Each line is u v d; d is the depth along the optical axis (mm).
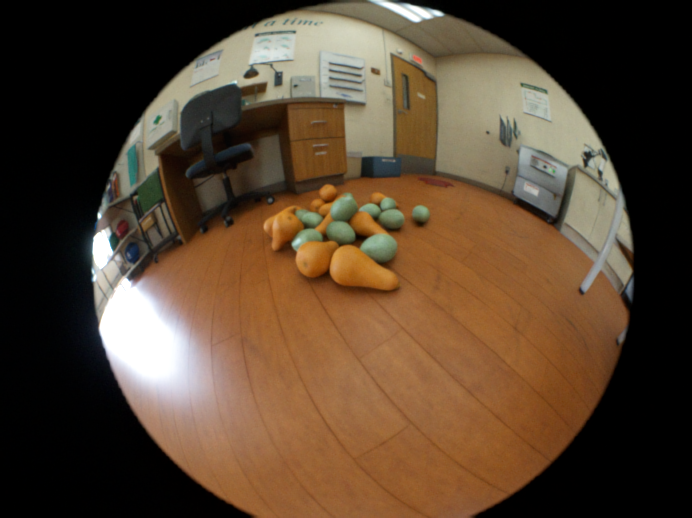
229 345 167
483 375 130
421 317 214
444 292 249
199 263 360
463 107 1179
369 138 1446
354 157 1279
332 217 365
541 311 176
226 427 67
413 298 243
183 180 481
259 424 90
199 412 62
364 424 108
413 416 111
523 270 281
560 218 727
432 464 57
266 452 61
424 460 64
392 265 311
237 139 714
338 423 108
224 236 520
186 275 308
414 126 1591
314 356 173
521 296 217
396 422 108
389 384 144
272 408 111
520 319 179
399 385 142
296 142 718
